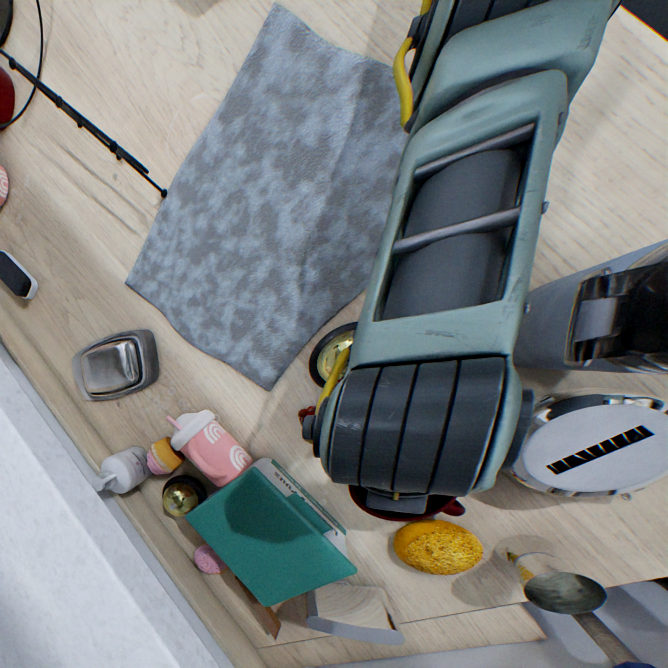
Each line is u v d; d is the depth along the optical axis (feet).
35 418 0.479
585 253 0.976
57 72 1.717
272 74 1.241
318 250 1.314
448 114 0.642
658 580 1.123
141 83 1.511
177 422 1.711
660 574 1.066
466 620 1.392
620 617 1.192
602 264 0.742
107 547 0.427
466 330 0.515
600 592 0.984
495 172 0.591
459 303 0.546
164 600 0.437
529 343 0.876
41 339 2.318
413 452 0.505
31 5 1.695
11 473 0.471
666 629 1.087
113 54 1.543
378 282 0.614
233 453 1.589
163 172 1.565
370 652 1.651
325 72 1.162
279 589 1.467
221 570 1.869
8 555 0.544
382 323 0.585
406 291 0.609
